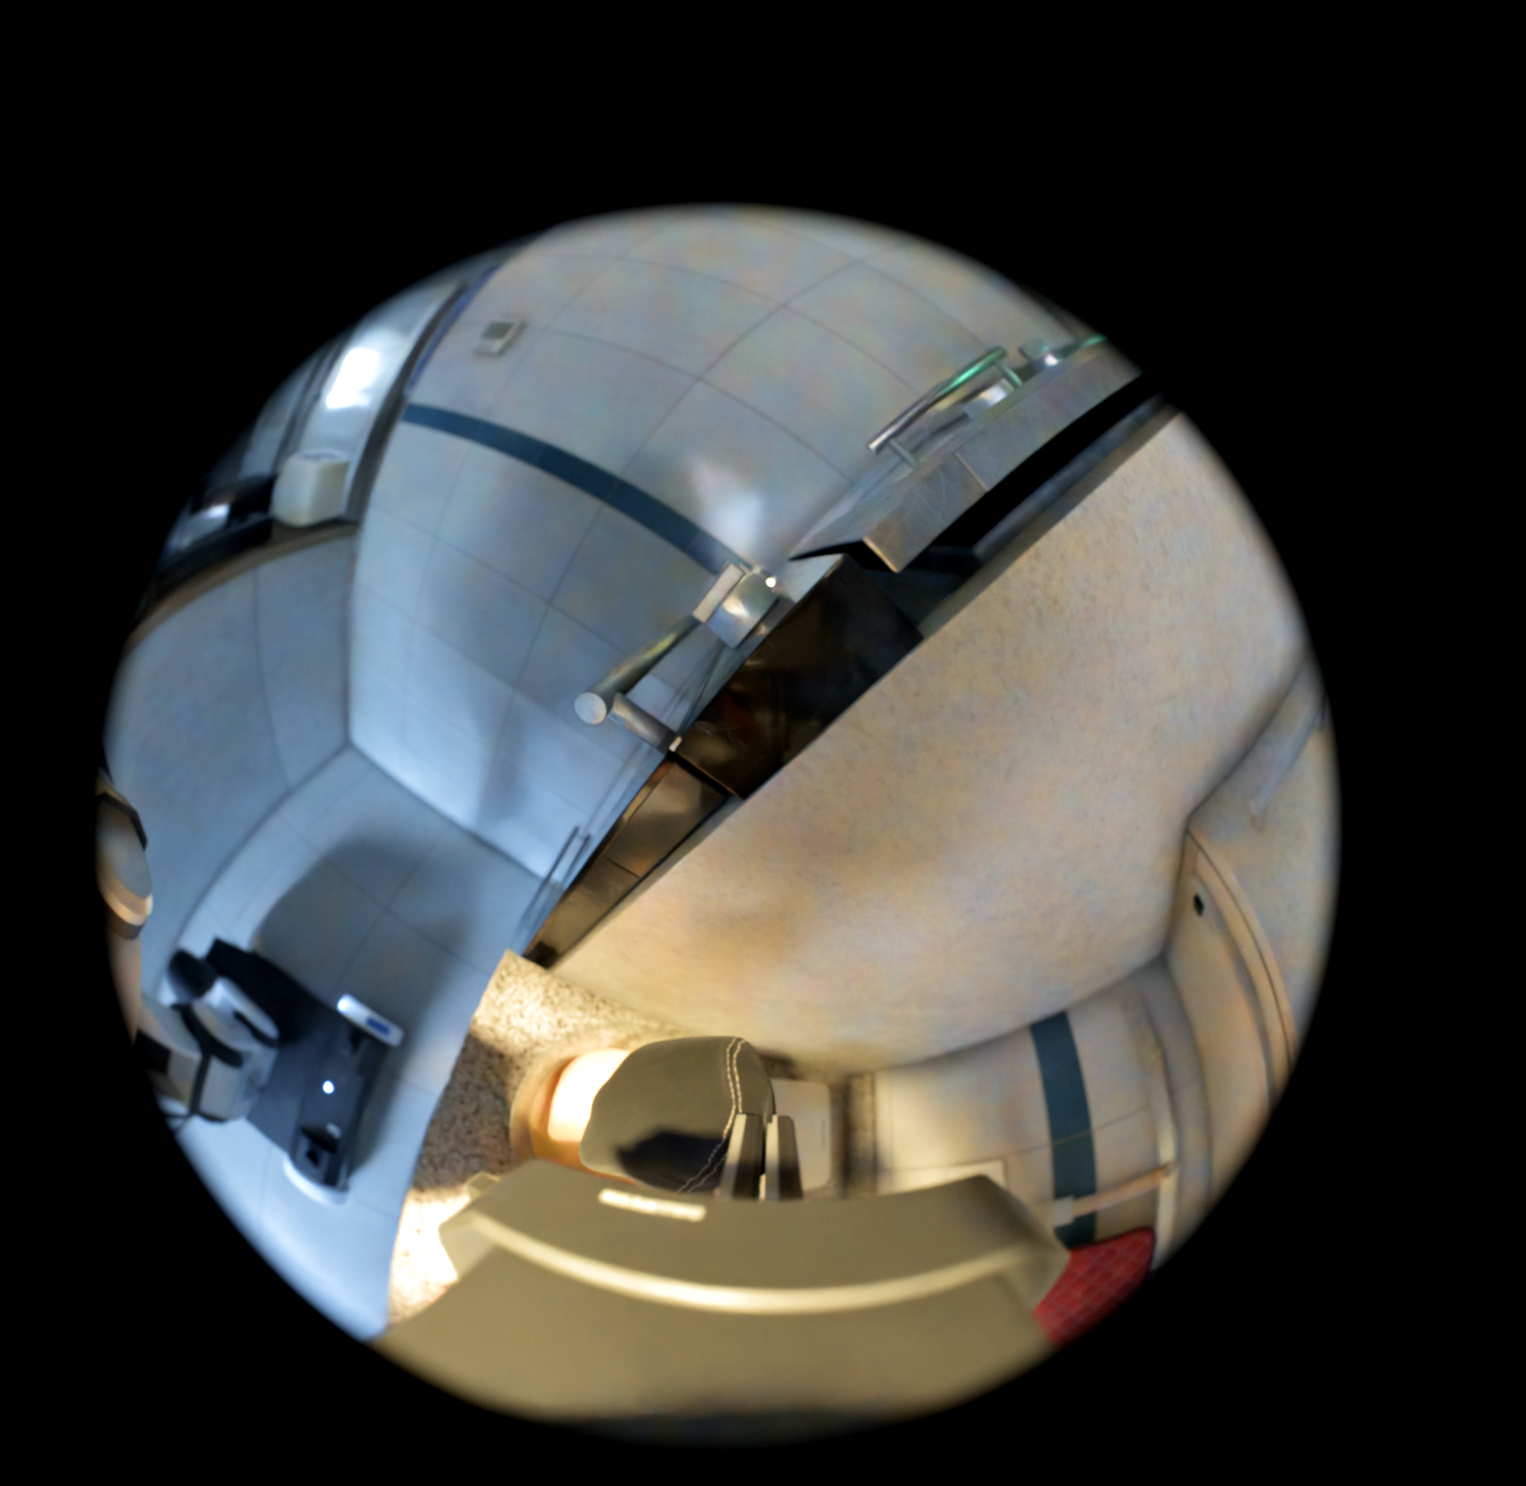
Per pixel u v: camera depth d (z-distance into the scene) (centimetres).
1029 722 11.1
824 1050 42.1
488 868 119.2
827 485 43.5
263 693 43.4
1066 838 14.3
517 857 126.4
